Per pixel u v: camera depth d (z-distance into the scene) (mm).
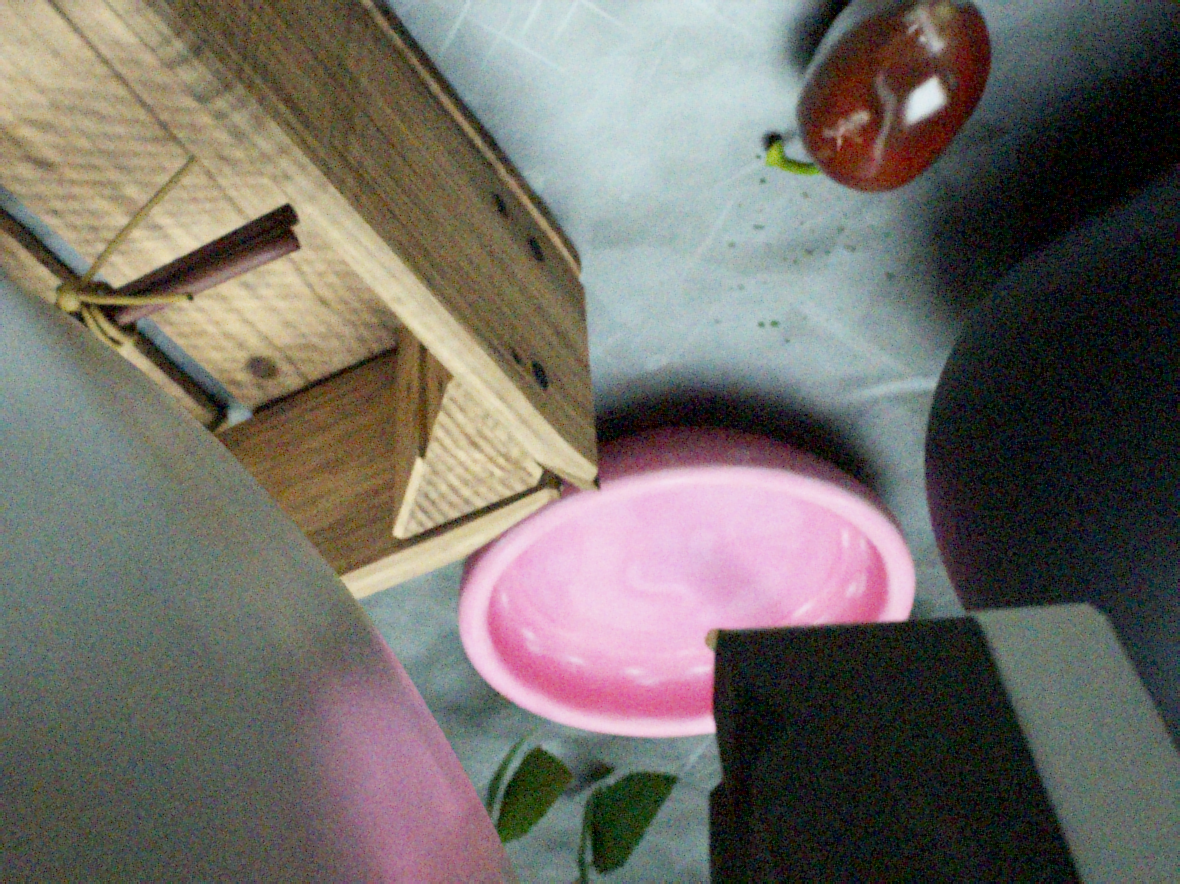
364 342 431
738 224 423
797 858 57
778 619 530
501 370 350
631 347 452
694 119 398
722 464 446
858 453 489
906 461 493
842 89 359
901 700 63
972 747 61
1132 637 339
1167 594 333
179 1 285
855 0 363
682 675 539
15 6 354
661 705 535
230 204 396
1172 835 57
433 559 389
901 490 503
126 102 373
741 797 67
